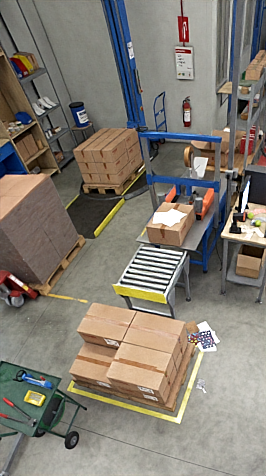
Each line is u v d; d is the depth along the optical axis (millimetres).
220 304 3087
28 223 2511
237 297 3130
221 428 2518
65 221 3038
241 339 2899
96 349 2457
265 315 3028
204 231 2628
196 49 3471
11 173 3778
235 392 2659
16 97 3377
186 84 3901
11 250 2527
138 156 4000
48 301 3137
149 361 2185
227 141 3183
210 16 3187
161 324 2328
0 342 2909
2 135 3320
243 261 2716
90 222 3715
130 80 3371
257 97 3005
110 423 2532
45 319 3026
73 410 2581
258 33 5632
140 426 2523
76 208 3853
